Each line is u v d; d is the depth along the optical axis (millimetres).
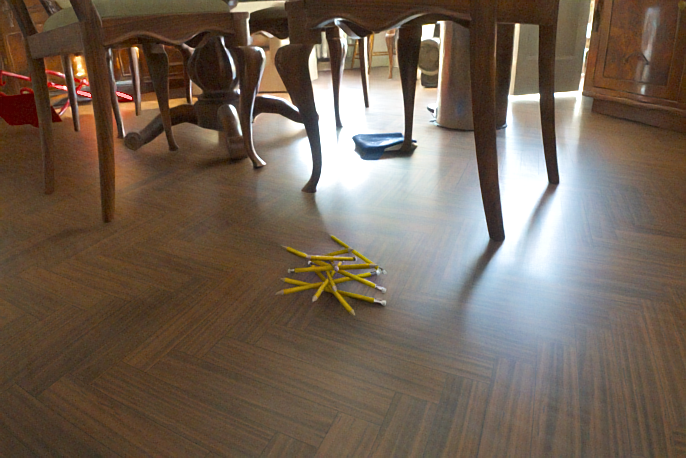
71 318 597
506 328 538
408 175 1121
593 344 497
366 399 446
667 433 366
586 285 614
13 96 2041
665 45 1414
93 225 915
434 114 1888
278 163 1285
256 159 1242
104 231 882
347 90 2798
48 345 541
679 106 1424
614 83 1677
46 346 539
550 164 999
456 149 1335
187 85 2033
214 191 1078
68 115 2613
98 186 1173
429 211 895
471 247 742
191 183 1148
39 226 926
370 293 627
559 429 391
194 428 418
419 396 446
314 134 961
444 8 652
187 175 1218
